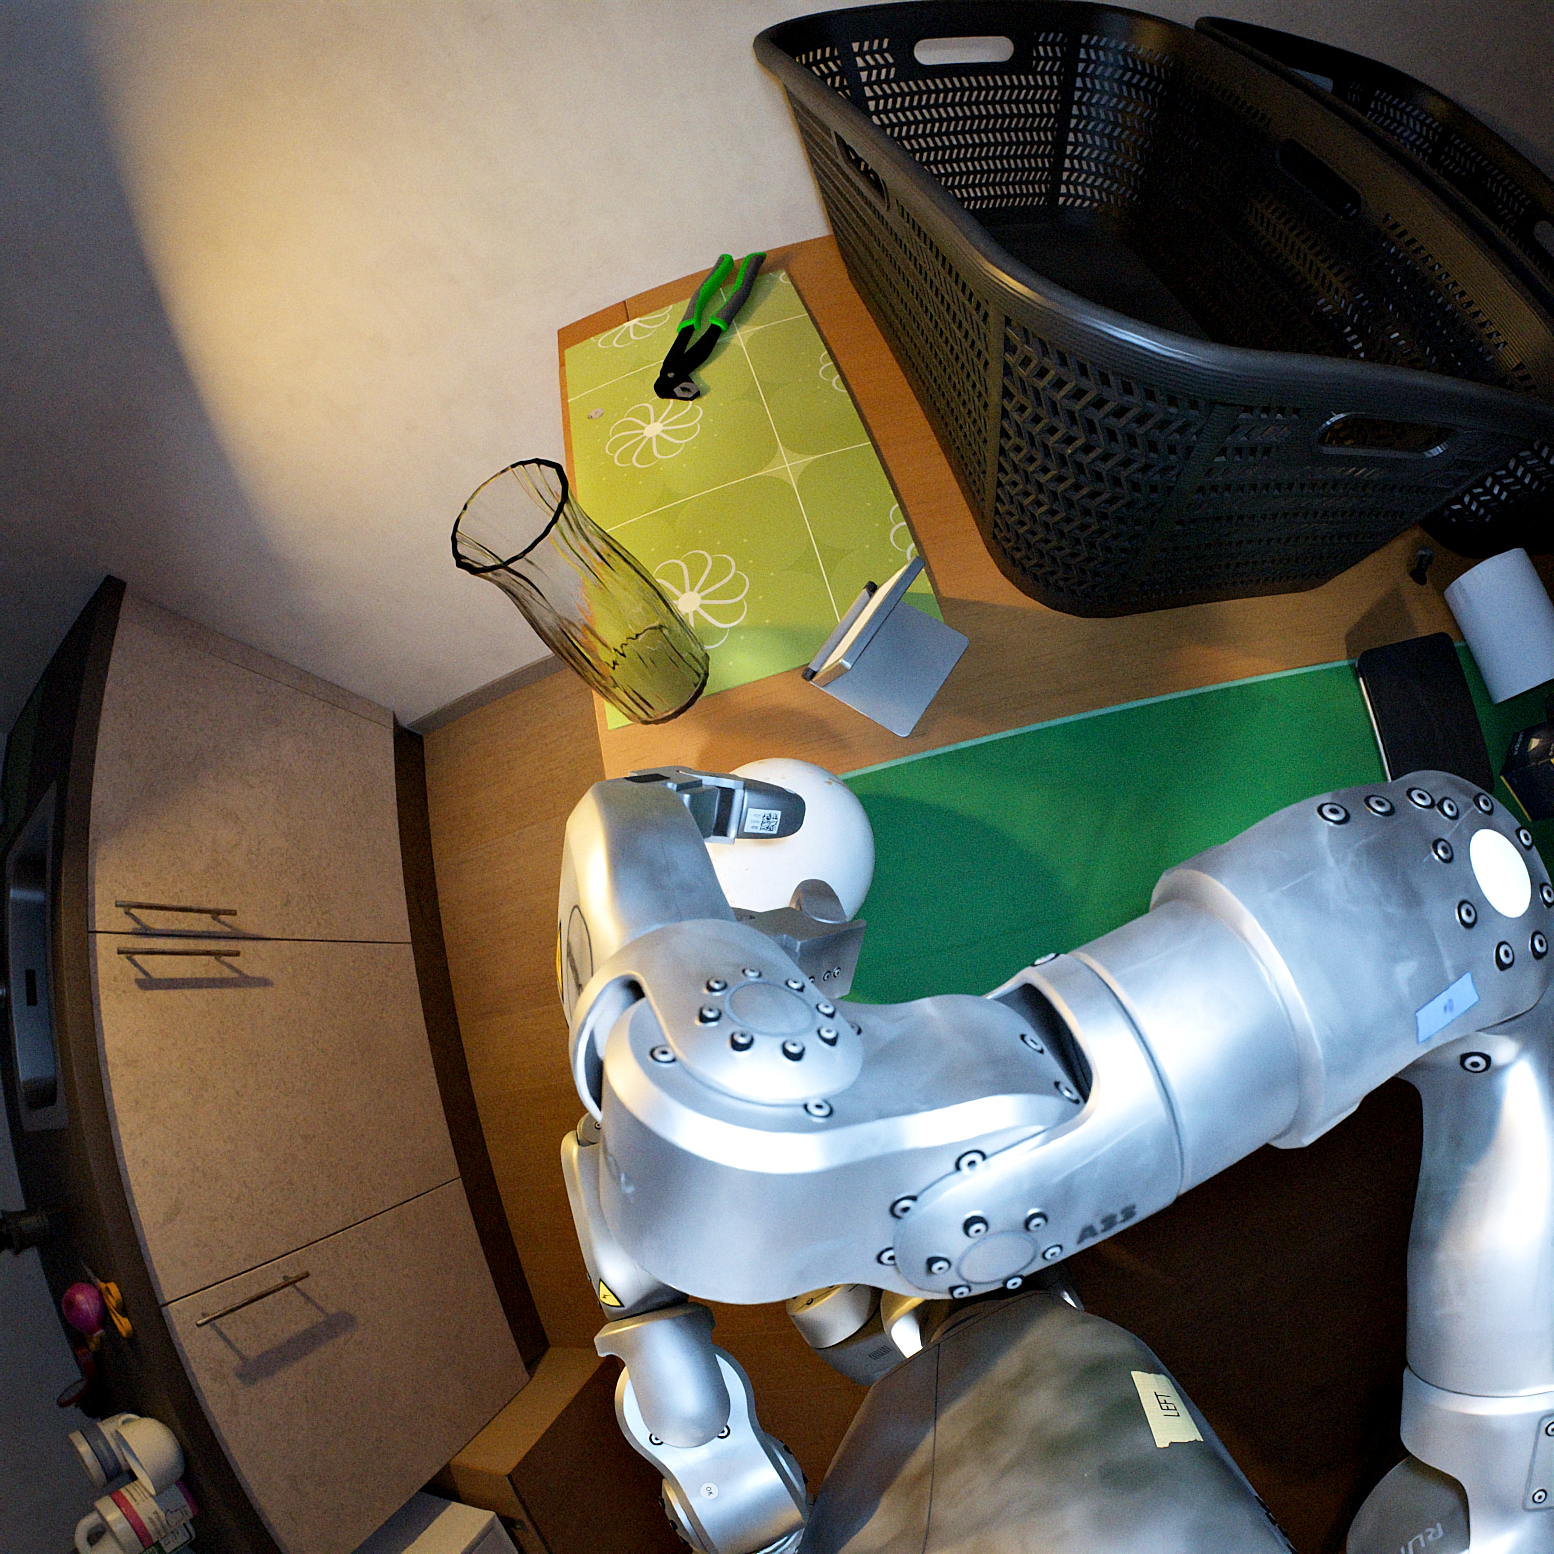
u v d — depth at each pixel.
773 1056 0.099
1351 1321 0.867
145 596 0.595
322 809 0.998
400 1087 1.050
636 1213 0.099
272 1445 0.498
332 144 0.199
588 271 0.458
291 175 0.207
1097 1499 0.124
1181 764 0.364
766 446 0.437
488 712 1.363
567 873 0.182
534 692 1.339
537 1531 0.739
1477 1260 0.066
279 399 0.447
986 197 0.366
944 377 0.298
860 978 0.399
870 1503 0.186
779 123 0.315
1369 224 0.138
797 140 0.337
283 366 0.409
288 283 0.316
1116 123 0.246
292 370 0.421
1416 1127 0.879
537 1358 1.185
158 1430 0.370
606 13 0.167
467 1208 1.121
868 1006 0.132
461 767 1.369
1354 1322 0.865
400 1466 0.680
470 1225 1.111
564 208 0.369
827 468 0.425
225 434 0.447
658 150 0.327
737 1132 0.089
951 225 0.144
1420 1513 0.055
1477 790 0.089
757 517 0.433
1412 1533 0.052
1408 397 0.109
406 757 1.326
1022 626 0.391
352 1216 0.836
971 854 0.390
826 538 0.421
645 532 0.452
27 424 0.237
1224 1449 0.152
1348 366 0.109
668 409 0.459
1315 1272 0.909
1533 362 0.097
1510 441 0.119
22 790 0.544
